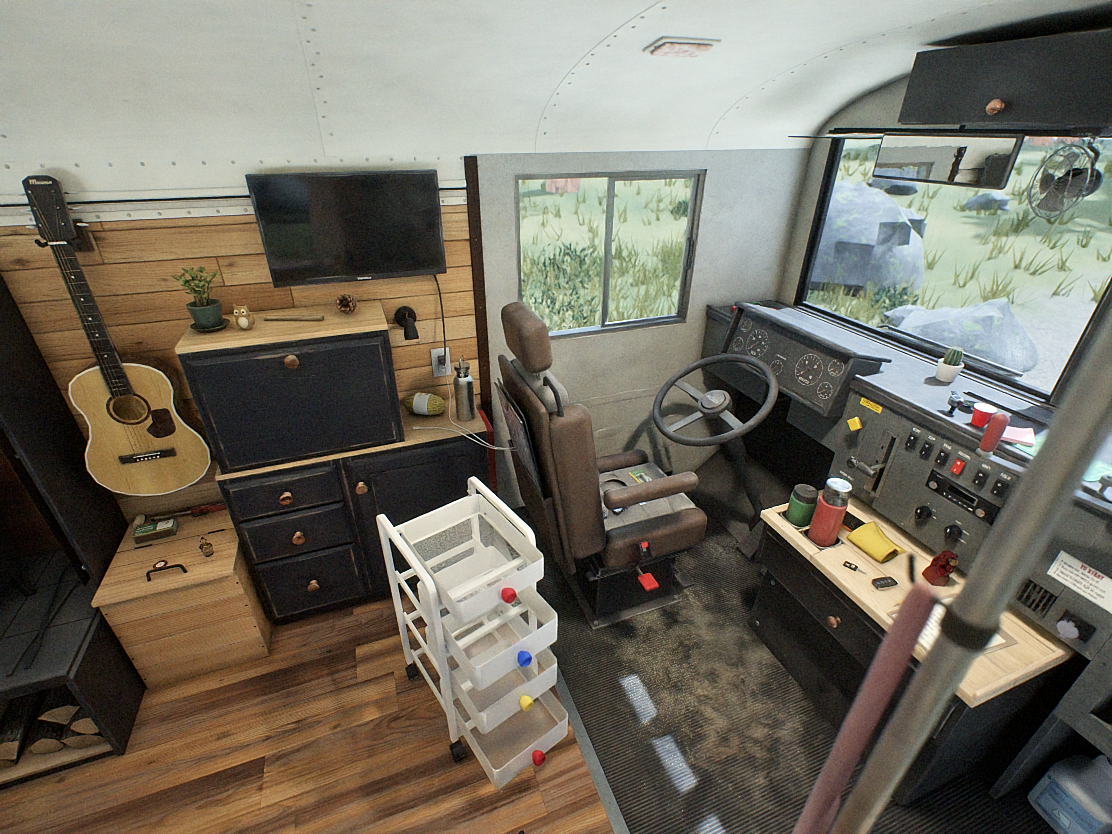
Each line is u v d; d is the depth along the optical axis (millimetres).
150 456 1665
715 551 2391
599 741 1655
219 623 1783
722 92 1737
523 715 1727
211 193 1535
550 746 1544
